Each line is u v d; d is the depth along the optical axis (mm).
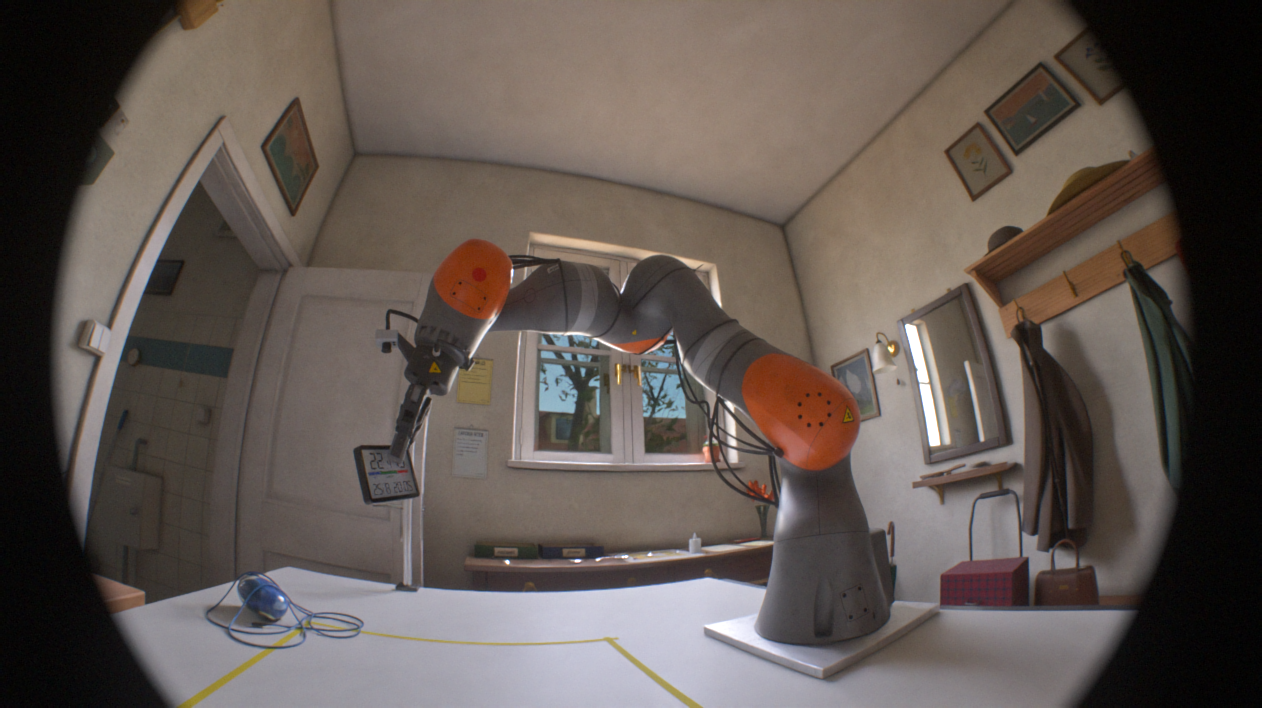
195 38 453
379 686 326
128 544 746
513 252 2009
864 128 1833
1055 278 940
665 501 1824
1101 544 648
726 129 1979
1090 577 572
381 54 1337
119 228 428
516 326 740
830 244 2312
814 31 1322
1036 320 1034
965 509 1279
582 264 739
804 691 341
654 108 1861
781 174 2286
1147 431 568
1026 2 753
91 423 380
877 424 1879
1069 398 841
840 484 614
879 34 1247
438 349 530
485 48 1440
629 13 1330
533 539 1585
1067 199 719
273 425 1207
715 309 770
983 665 249
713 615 746
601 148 2129
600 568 1287
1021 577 820
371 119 1694
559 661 509
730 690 382
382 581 1163
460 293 574
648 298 813
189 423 1148
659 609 834
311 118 1262
